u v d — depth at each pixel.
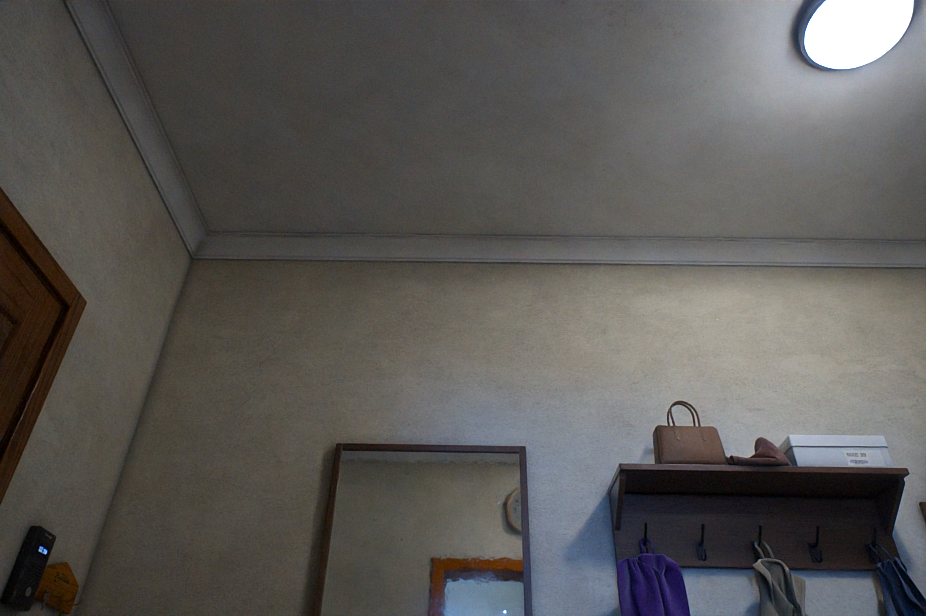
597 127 2.264
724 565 1.999
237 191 2.532
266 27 1.993
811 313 2.559
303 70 2.108
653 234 2.680
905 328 2.518
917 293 2.614
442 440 2.257
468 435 2.267
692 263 2.693
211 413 2.317
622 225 2.642
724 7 1.918
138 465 2.207
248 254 2.714
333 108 2.221
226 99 2.200
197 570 2.012
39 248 1.742
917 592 1.882
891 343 2.479
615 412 2.316
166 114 2.253
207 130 2.304
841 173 2.407
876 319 2.543
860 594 1.969
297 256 2.712
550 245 2.704
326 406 2.332
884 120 2.220
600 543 2.057
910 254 2.689
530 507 2.123
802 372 2.408
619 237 2.690
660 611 1.835
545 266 2.697
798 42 1.995
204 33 2.012
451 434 2.269
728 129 2.261
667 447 2.047
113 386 2.138
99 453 2.063
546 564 2.021
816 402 2.338
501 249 2.708
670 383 2.383
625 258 2.697
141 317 2.314
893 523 2.035
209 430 2.280
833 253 2.693
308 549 2.048
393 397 2.352
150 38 2.028
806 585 1.984
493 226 2.660
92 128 2.001
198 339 2.495
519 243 2.704
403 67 2.093
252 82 2.146
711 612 1.941
